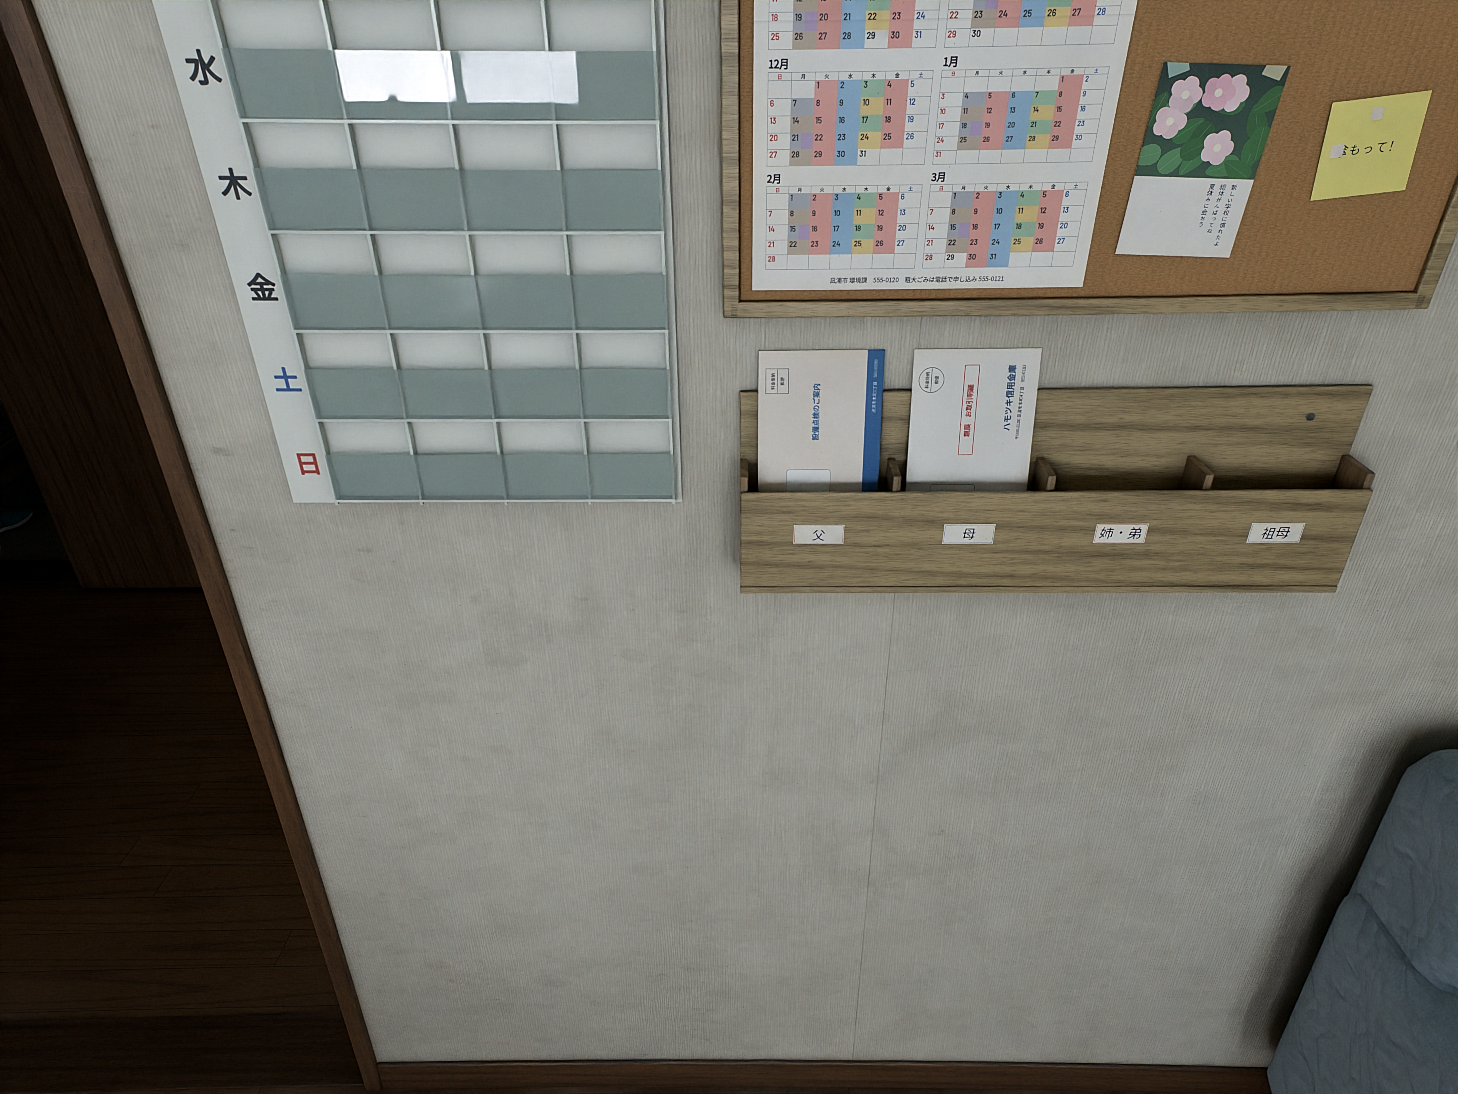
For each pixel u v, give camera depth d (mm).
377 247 865
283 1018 1611
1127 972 1370
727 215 836
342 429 954
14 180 2211
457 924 1329
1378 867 1138
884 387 933
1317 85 790
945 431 939
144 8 779
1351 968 1159
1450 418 947
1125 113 799
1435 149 814
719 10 775
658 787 1200
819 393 926
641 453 964
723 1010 1422
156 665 2456
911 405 930
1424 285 866
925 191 829
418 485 973
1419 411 944
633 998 1409
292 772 1189
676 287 885
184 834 1966
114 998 1654
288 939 1746
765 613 1067
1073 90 789
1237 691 1117
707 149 826
